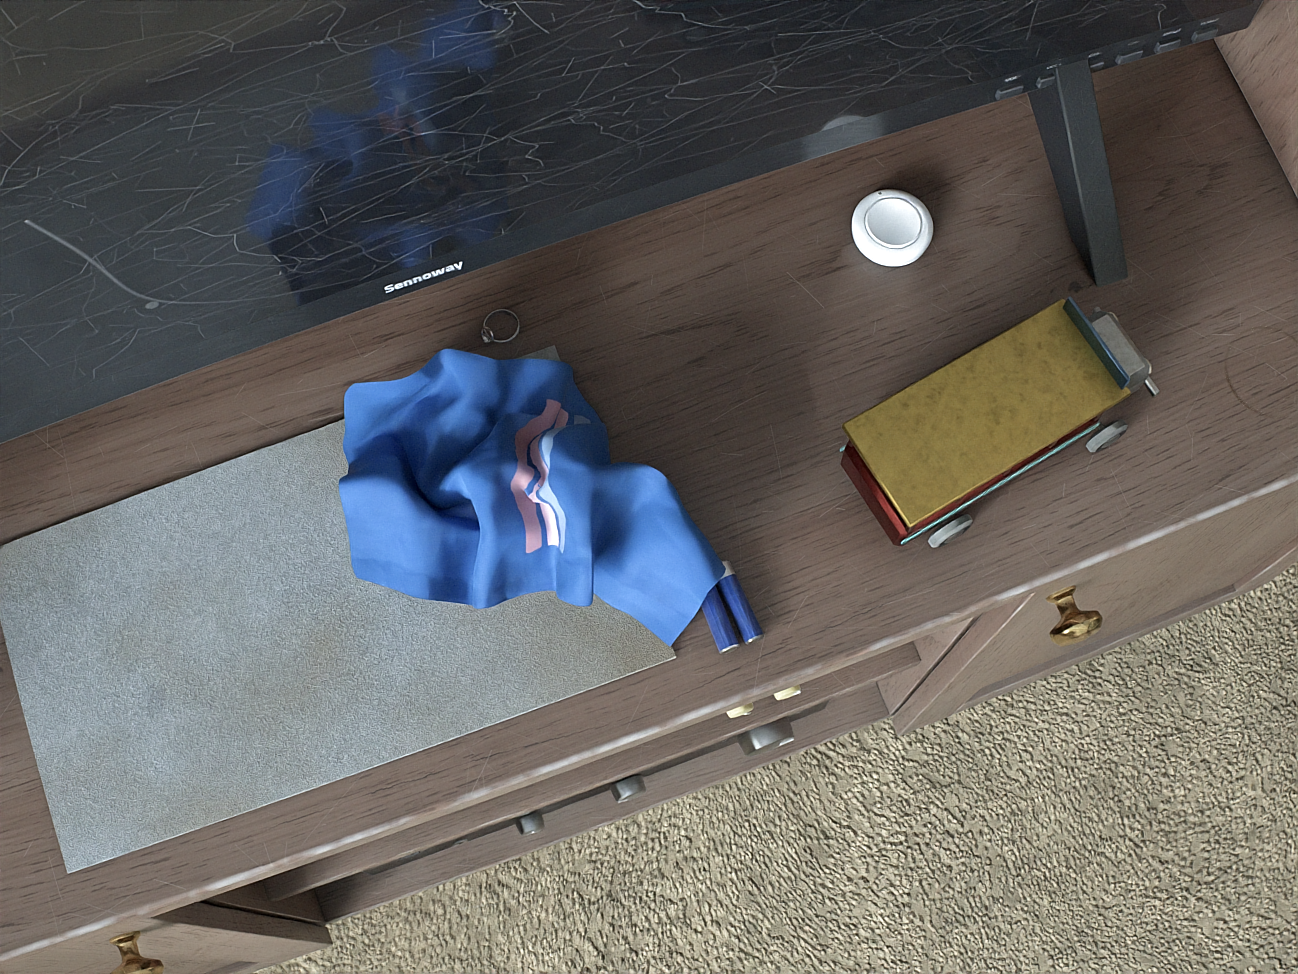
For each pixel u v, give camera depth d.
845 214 0.851
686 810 1.442
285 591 0.783
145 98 0.542
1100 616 0.913
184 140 0.575
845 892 1.418
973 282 0.838
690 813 1.441
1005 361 0.750
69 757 0.756
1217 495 0.801
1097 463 0.806
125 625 0.778
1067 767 1.452
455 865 1.350
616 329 0.829
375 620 0.779
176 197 0.609
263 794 0.752
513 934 1.407
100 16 0.490
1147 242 0.846
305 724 0.762
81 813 0.748
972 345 0.827
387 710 0.765
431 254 0.735
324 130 0.606
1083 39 0.764
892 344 0.827
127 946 0.859
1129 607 1.225
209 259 0.662
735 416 0.814
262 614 0.780
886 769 1.453
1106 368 0.749
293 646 0.775
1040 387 0.746
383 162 0.645
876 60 0.714
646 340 0.827
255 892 1.116
